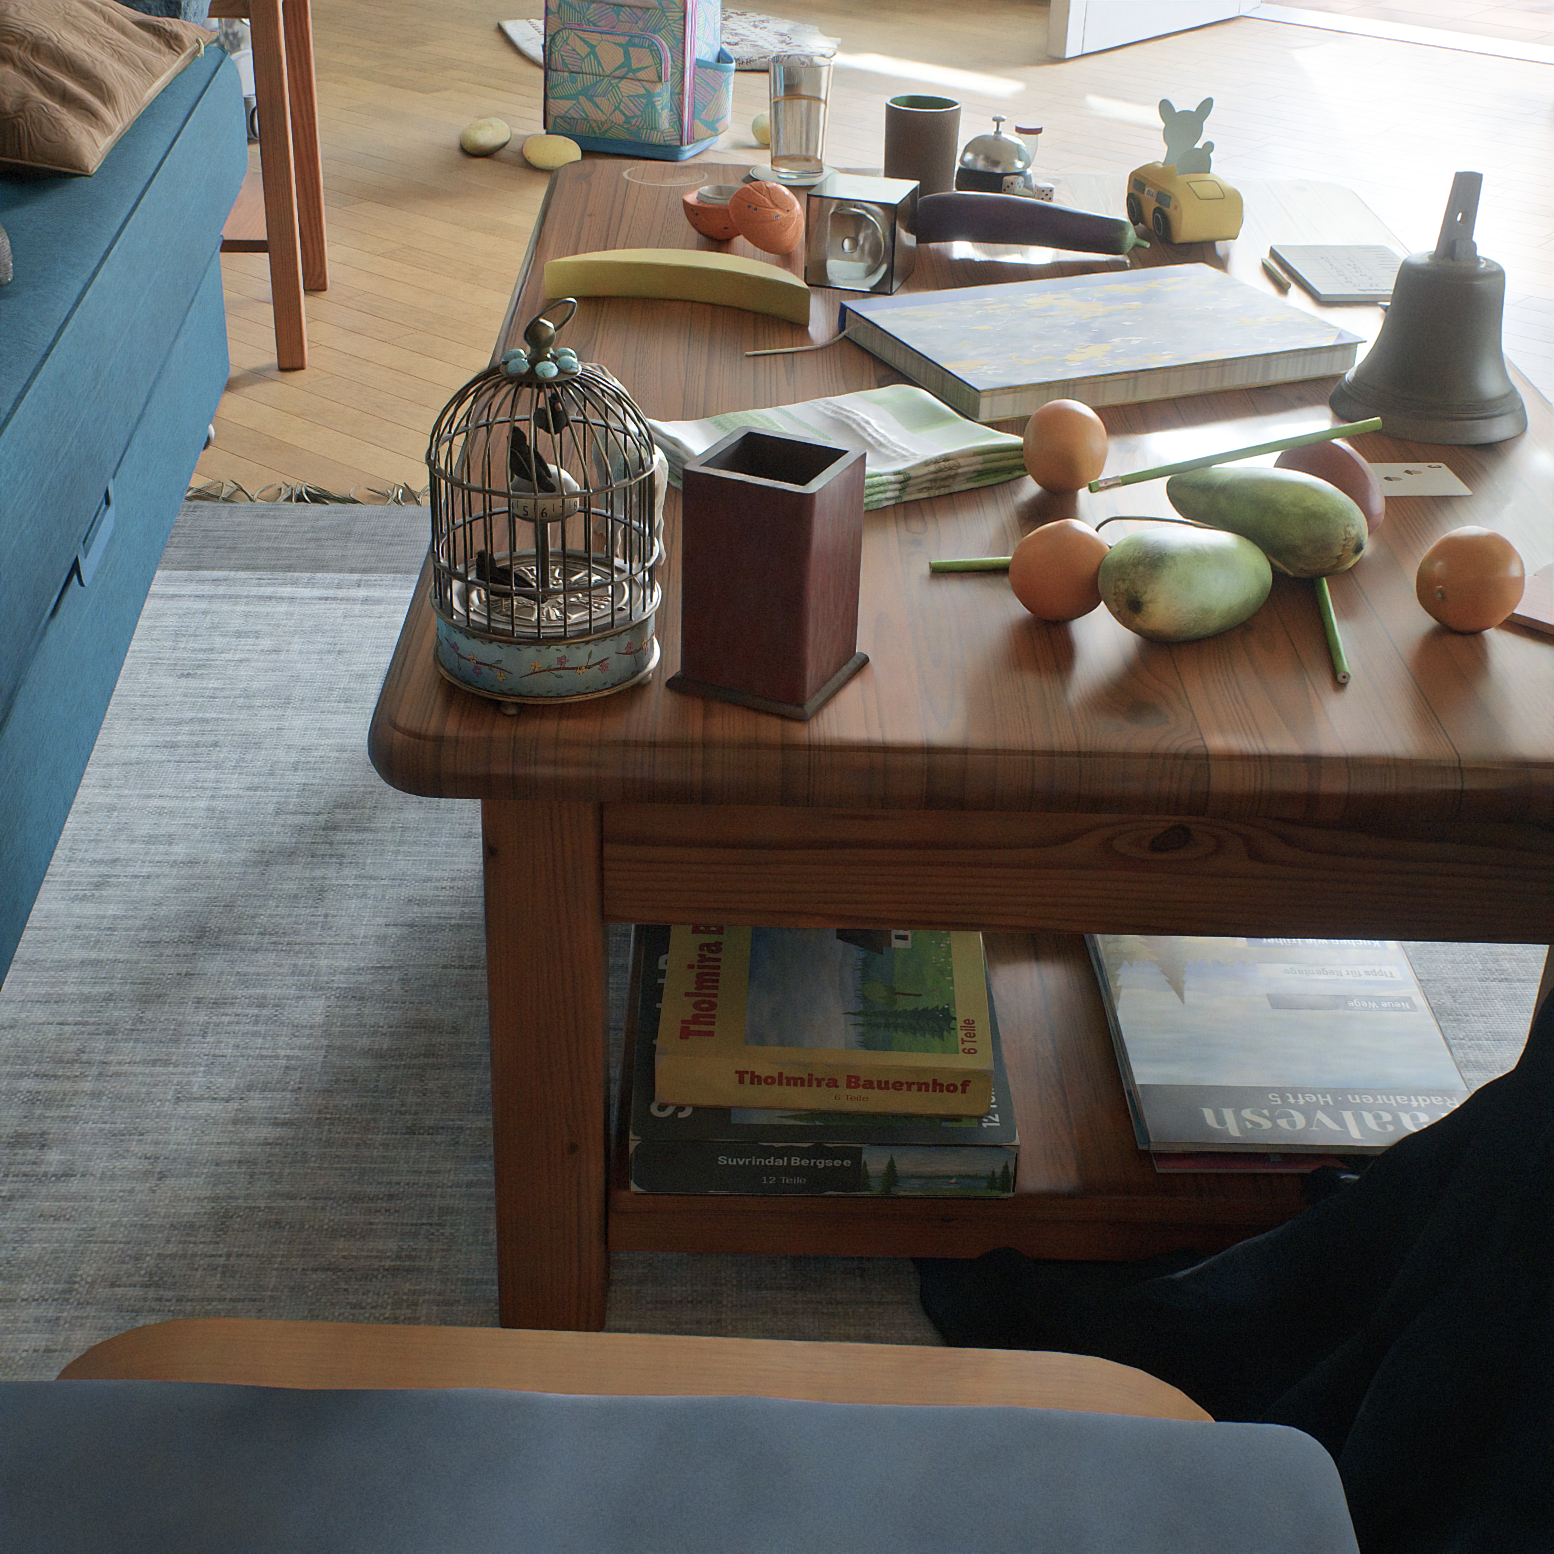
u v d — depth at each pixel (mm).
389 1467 768
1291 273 1933
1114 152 4255
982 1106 1329
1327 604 1298
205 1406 794
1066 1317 1320
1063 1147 1387
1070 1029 1499
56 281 1817
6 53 2102
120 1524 744
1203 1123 1369
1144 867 1231
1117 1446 791
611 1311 1411
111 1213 1479
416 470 2690
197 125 2394
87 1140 1545
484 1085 1613
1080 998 1532
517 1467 768
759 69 4802
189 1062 1627
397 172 3944
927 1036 1342
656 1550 735
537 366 1110
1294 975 1522
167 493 2393
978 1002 1376
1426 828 1221
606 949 1297
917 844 1223
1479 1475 1089
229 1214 1482
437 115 4341
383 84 4567
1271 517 1298
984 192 2147
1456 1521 1087
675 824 1215
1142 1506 765
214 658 2210
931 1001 1375
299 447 2745
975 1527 750
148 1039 1650
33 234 1926
